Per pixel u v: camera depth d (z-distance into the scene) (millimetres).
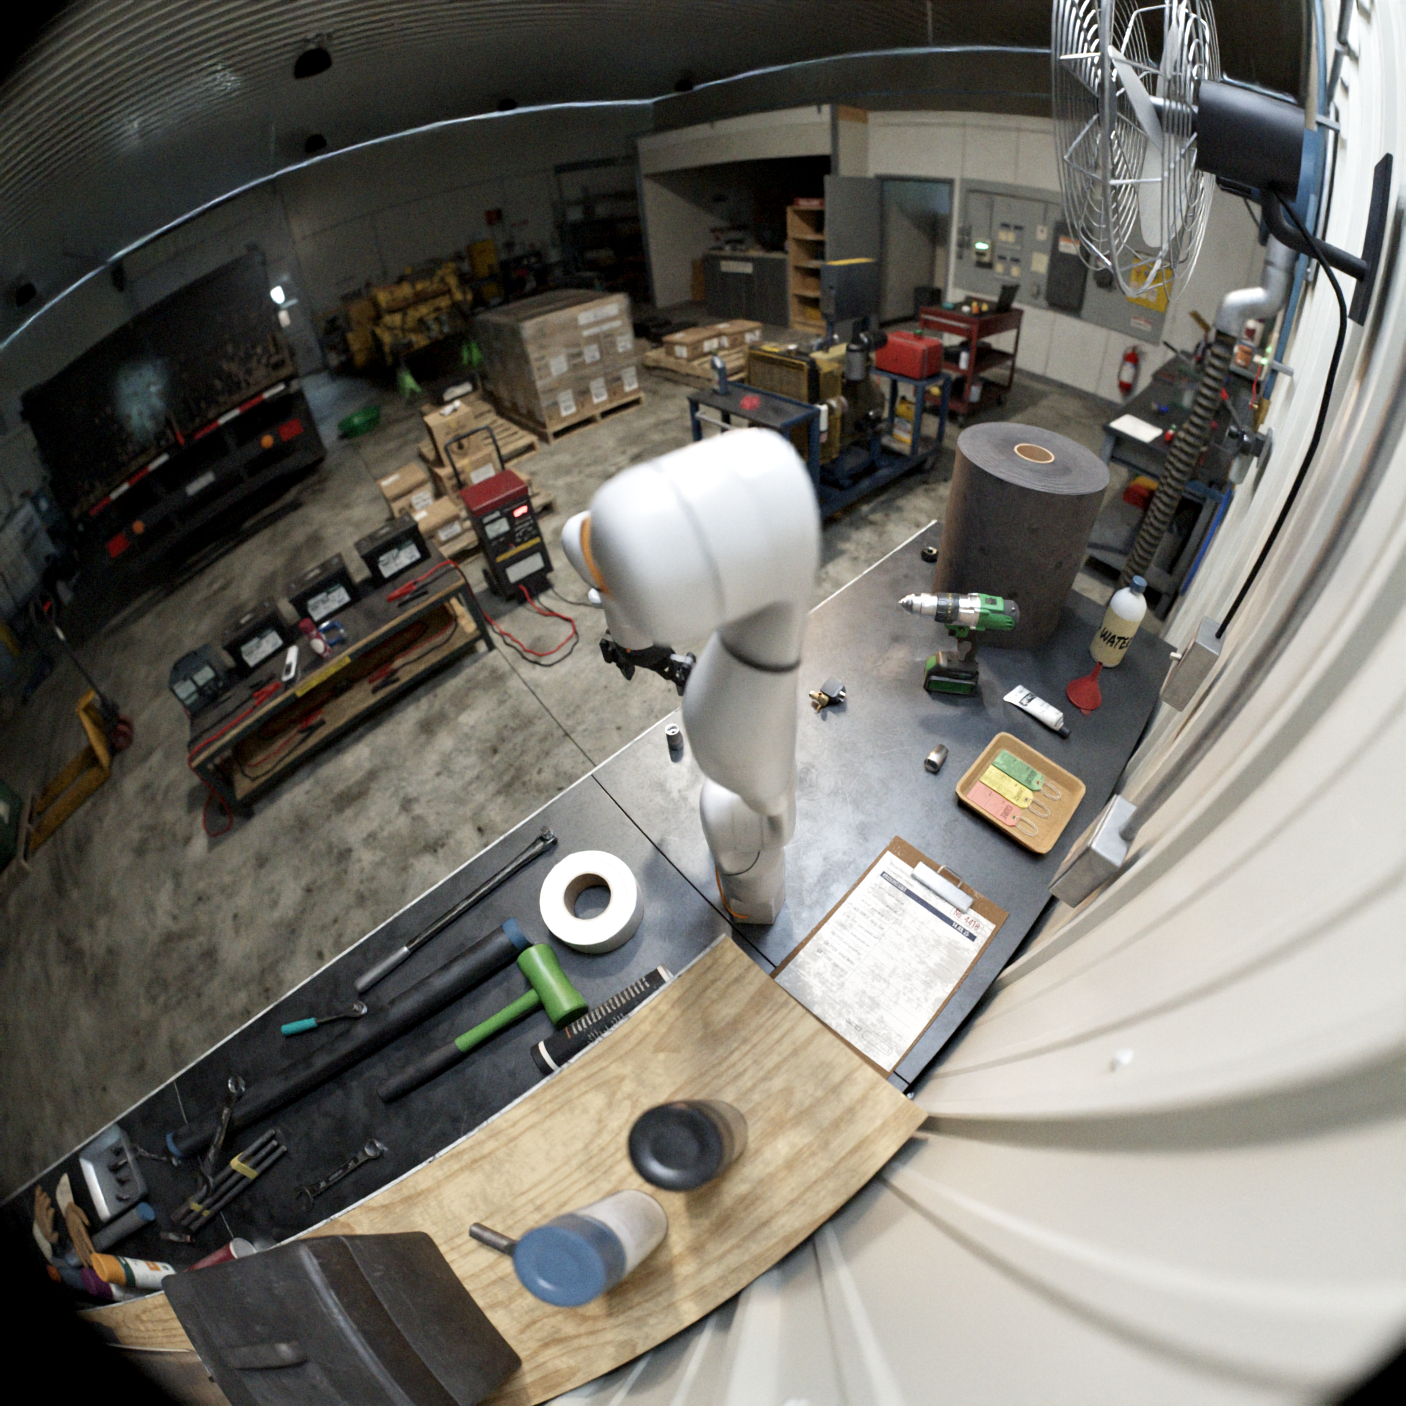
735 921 800
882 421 3864
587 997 722
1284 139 224
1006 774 956
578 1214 251
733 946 536
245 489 3499
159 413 2533
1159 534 1595
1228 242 2970
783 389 2767
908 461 3447
